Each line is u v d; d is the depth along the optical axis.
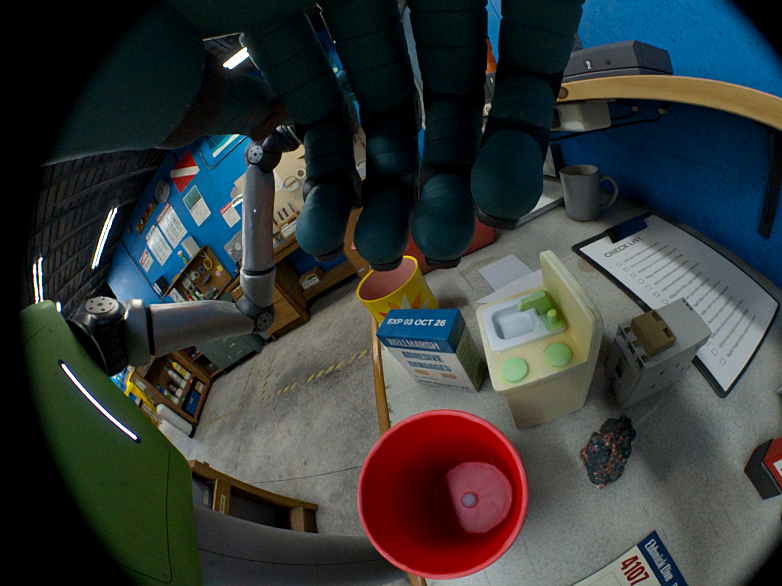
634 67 0.095
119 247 1.340
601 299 0.263
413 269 0.322
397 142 0.055
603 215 0.388
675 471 0.098
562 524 0.118
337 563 0.218
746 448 0.056
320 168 0.054
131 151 0.708
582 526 0.109
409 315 0.225
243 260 0.364
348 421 1.345
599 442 0.141
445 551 0.098
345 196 0.057
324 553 0.220
